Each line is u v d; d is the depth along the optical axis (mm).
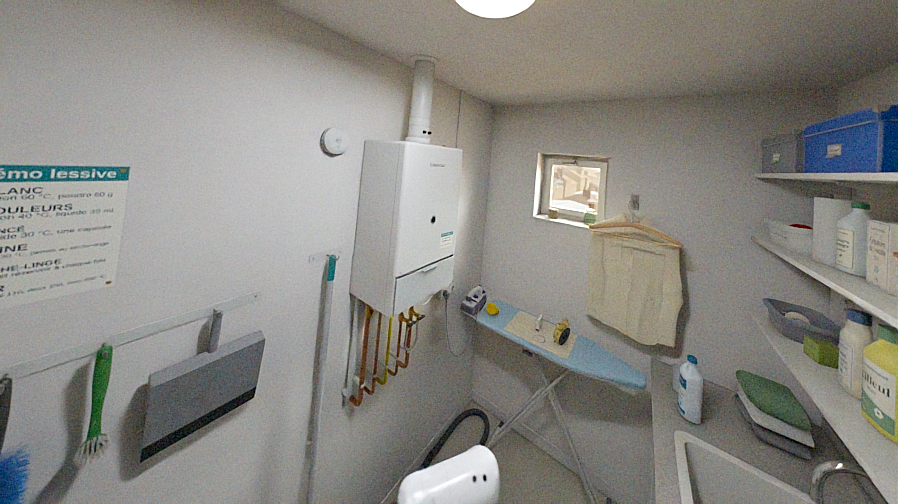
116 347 660
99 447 617
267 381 938
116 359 661
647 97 1603
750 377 1200
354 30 1039
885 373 676
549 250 1881
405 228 1058
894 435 655
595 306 1585
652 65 1128
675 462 964
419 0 799
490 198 2184
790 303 1198
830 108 1214
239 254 854
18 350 555
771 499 916
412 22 936
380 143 1136
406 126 1418
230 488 866
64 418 605
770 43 872
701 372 1390
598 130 1760
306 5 884
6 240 538
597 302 1583
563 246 1829
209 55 772
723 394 1289
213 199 795
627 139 1661
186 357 765
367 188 1164
